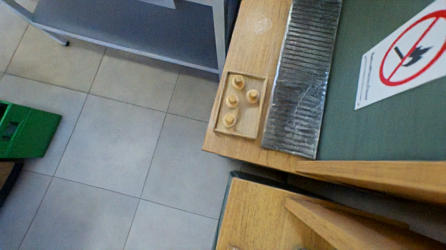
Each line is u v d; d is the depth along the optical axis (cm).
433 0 22.2
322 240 36.8
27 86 131.2
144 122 125.8
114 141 123.6
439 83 18.8
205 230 113.1
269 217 37.7
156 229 113.5
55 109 128.0
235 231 37.2
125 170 120.1
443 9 20.5
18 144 106.8
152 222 114.2
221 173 119.2
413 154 19.3
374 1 33.1
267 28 45.5
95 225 114.3
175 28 112.1
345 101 33.6
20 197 117.9
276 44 44.7
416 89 20.8
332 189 63.9
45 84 131.4
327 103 40.3
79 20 113.5
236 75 42.8
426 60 20.5
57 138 124.4
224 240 37.0
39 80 131.9
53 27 112.9
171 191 117.4
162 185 118.1
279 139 39.3
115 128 125.2
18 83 131.6
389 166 17.0
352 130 29.6
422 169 14.3
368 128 26.2
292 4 45.2
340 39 41.9
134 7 114.9
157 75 131.9
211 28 111.8
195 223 113.9
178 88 129.9
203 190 117.4
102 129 125.2
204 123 125.2
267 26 45.6
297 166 38.3
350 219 28.5
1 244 113.4
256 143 40.4
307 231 37.1
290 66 42.3
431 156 17.7
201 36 110.9
